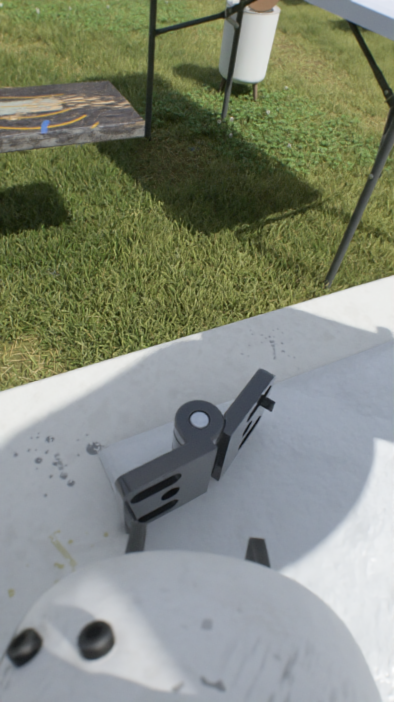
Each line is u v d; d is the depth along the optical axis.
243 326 0.281
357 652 0.089
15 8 2.729
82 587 0.089
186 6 3.168
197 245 1.482
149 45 1.676
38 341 1.203
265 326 0.283
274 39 3.056
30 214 1.459
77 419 0.227
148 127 1.898
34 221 1.451
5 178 1.593
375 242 1.632
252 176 1.779
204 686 0.067
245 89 2.328
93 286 1.309
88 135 1.041
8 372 1.123
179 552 0.098
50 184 1.582
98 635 0.073
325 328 0.289
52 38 2.523
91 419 0.228
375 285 0.322
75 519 0.196
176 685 0.067
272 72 2.618
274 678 0.071
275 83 2.438
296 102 2.315
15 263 1.342
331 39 3.064
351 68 2.795
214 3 3.360
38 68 2.207
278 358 0.268
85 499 0.202
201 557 0.096
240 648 0.074
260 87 2.436
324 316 0.295
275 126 2.118
